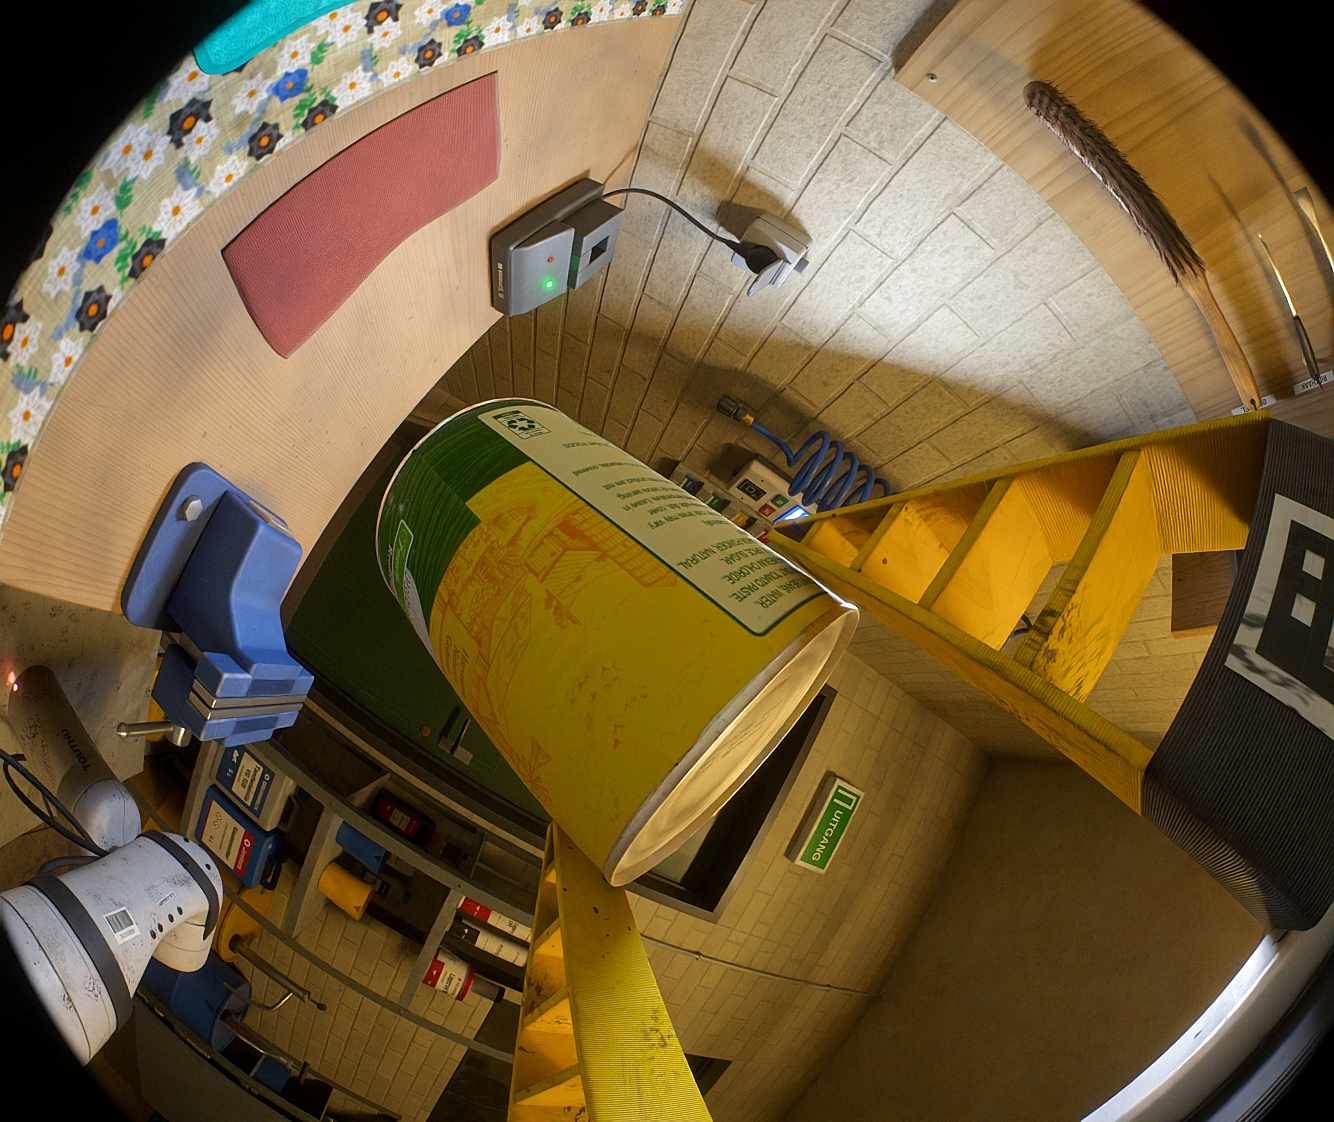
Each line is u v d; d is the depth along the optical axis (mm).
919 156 300
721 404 703
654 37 229
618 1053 53
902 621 58
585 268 459
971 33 122
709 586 76
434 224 272
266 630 267
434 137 185
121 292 58
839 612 79
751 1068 1401
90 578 117
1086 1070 621
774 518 1084
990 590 53
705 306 670
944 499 58
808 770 1622
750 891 1505
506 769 1471
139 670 298
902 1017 1419
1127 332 322
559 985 75
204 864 200
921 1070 1141
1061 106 129
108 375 79
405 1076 994
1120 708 965
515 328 926
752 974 1465
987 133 223
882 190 363
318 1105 780
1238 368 205
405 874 1128
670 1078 53
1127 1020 636
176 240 73
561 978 77
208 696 186
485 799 1354
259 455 258
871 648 1581
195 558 212
